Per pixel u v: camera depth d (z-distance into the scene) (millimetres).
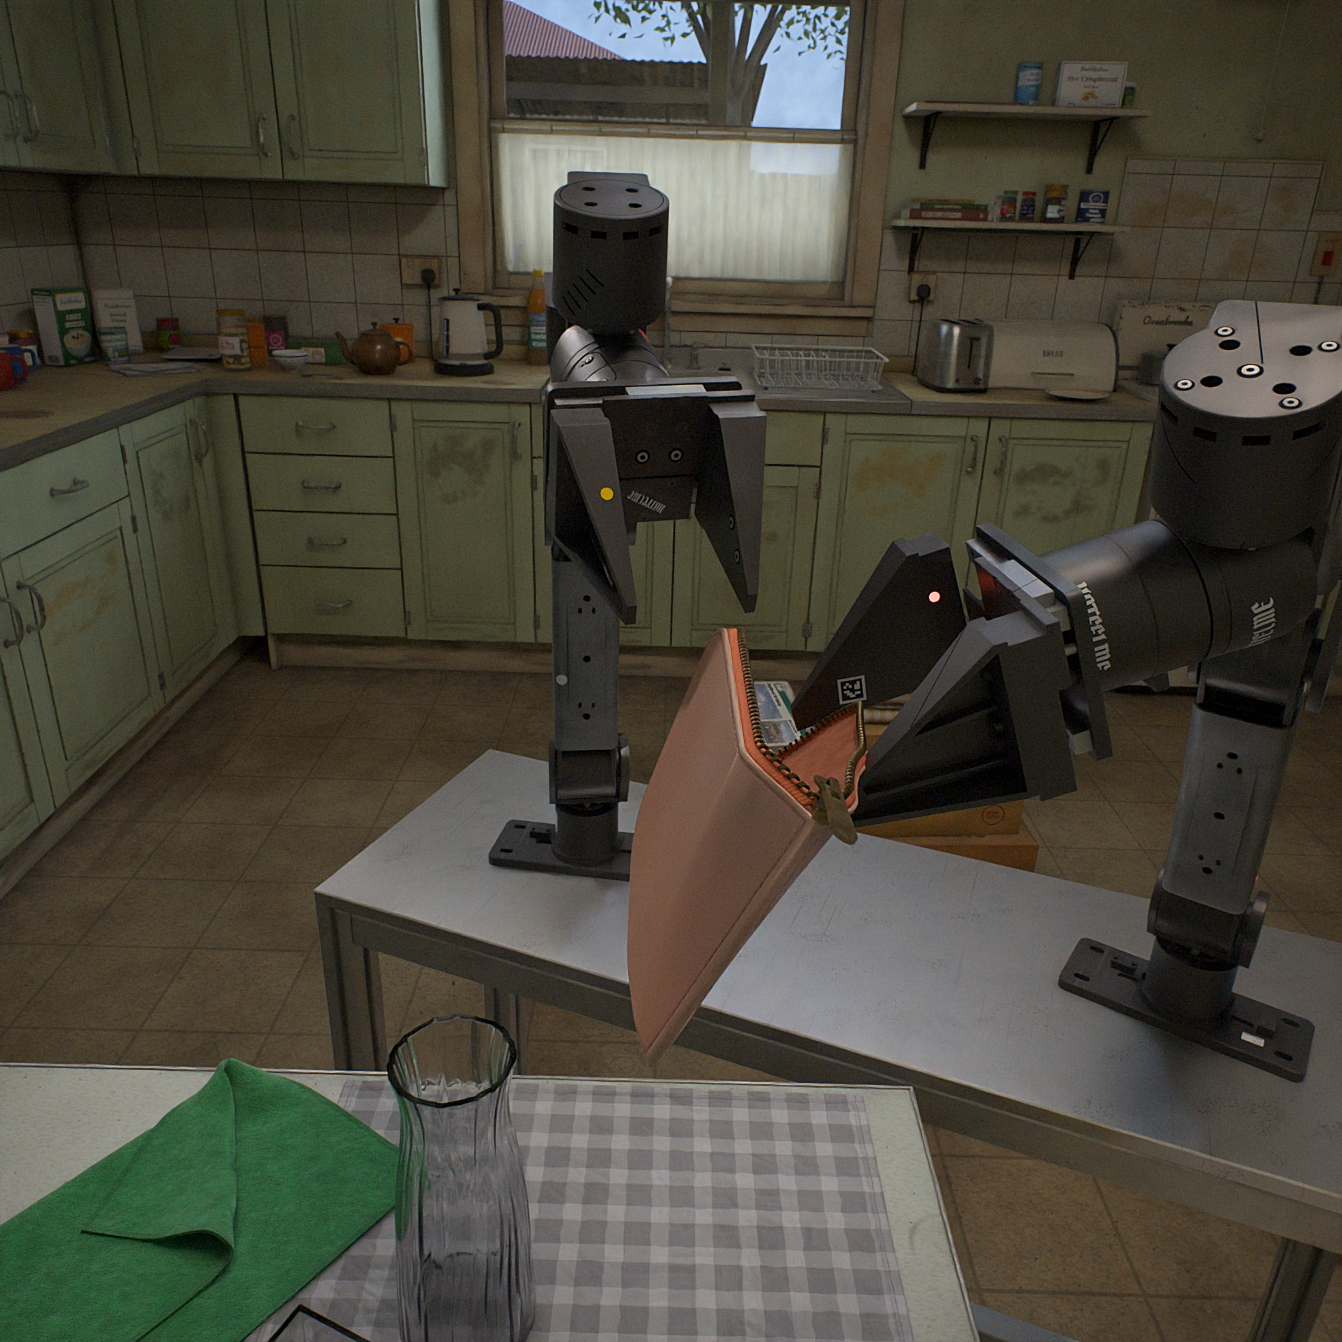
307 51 2958
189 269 3475
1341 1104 821
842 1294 673
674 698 3277
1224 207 3385
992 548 463
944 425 3062
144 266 3473
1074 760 2976
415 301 3509
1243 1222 781
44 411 2488
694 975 368
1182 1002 878
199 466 3009
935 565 478
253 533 3459
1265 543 395
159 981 2032
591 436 503
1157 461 401
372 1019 1108
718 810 367
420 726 3051
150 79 2991
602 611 936
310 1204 719
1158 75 3250
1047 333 3300
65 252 3374
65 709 2379
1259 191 3367
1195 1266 1542
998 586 422
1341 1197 743
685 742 457
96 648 2500
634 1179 747
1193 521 397
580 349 588
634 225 536
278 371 3179
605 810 1061
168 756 2846
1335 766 2990
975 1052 859
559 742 994
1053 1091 823
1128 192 3369
